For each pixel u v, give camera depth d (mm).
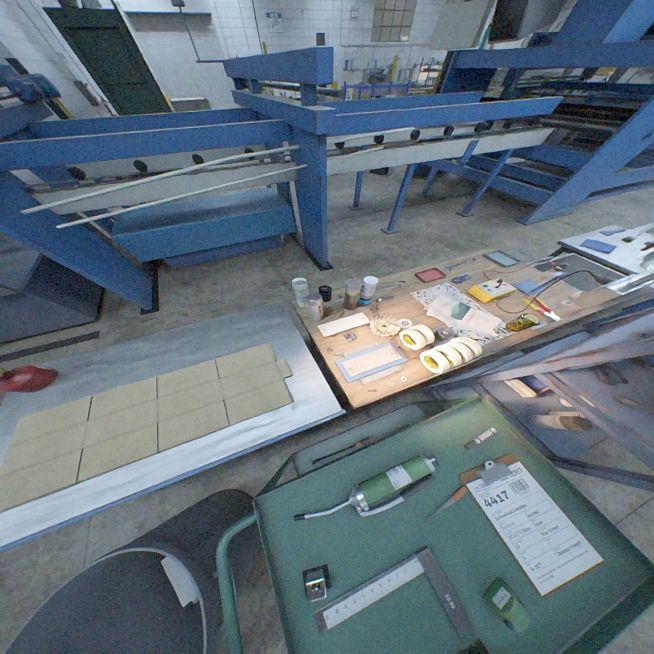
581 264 1317
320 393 756
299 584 511
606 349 515
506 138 2285
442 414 721
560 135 3226
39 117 1835
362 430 1252
